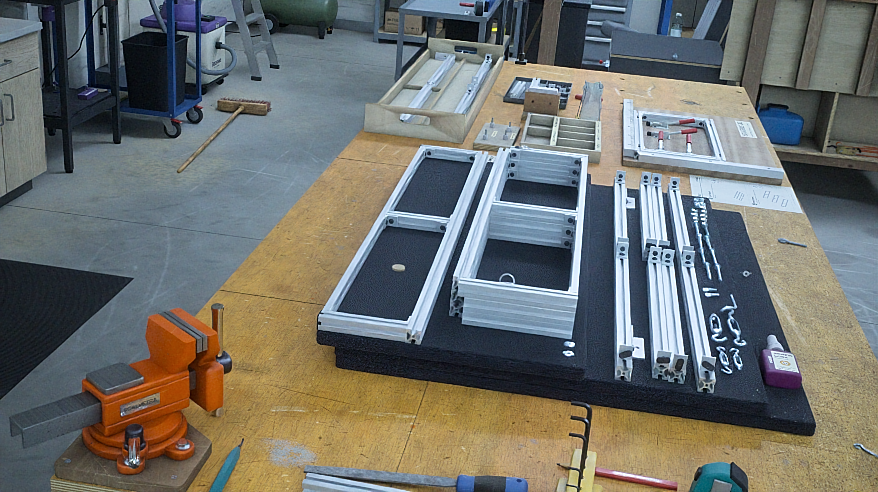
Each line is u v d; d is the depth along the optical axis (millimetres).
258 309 1934
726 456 1593
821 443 1650
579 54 6062
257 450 1510
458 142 3040
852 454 1627
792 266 2344
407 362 1722
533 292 1740
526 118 3335
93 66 6203
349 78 7541
